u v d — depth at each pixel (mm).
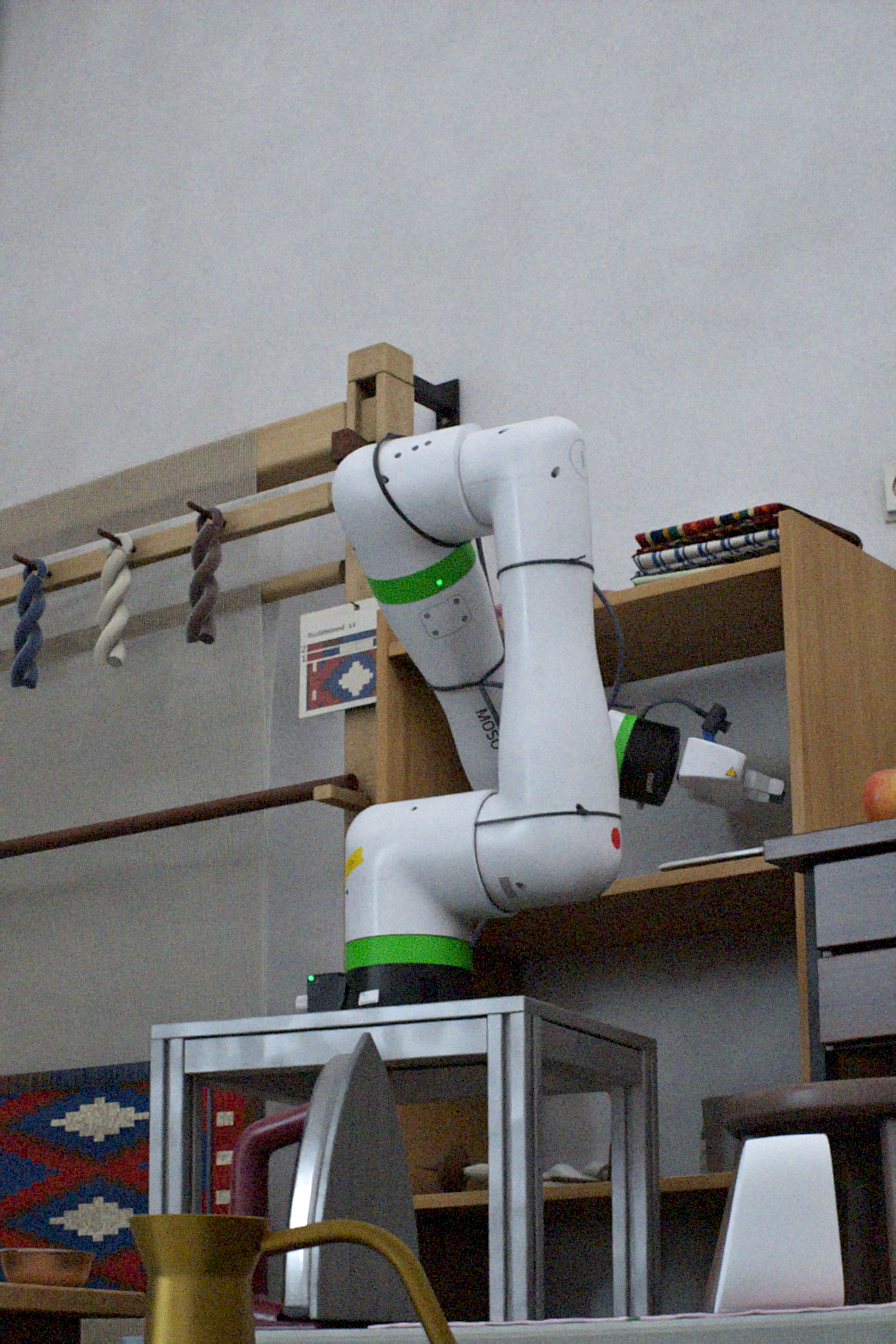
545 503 2595
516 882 2540
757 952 3139
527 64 3734
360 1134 1638
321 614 3435
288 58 4068
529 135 3697
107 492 3785
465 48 3822
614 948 3274
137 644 3958
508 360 3620
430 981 2566
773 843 2581
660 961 3225
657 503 3397
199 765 3813
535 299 3615
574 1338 1320
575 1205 2950
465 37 3828
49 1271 2781
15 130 4481
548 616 2575
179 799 3586
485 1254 3157
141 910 3819
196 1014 3476
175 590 3933
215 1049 2509
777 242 3372
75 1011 3625
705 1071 3145
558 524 2592
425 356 3721
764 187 3407
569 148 3642
